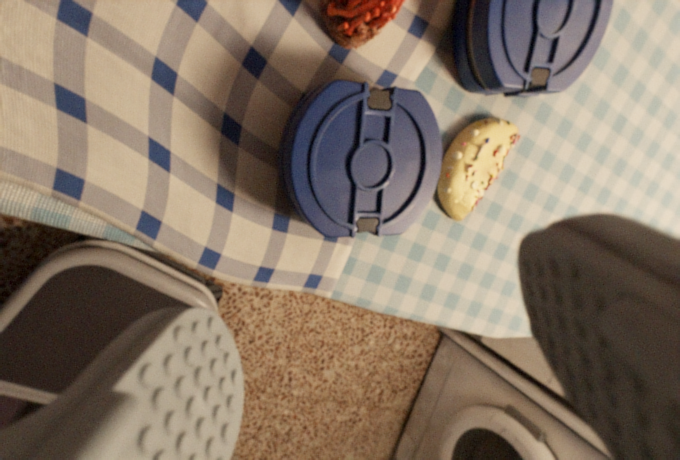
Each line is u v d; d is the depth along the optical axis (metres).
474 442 1.348
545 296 0.052
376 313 1.404
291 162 0.198
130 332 0.056
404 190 0.233
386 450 1.593
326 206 0.211
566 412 1.110
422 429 1.498
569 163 0.334
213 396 0.061
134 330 0.056
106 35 0.184
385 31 0.237
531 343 1.252
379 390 1.502
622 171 0.363
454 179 0.273
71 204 0.194
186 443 0.053
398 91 0.212
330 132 0.203
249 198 0.228
